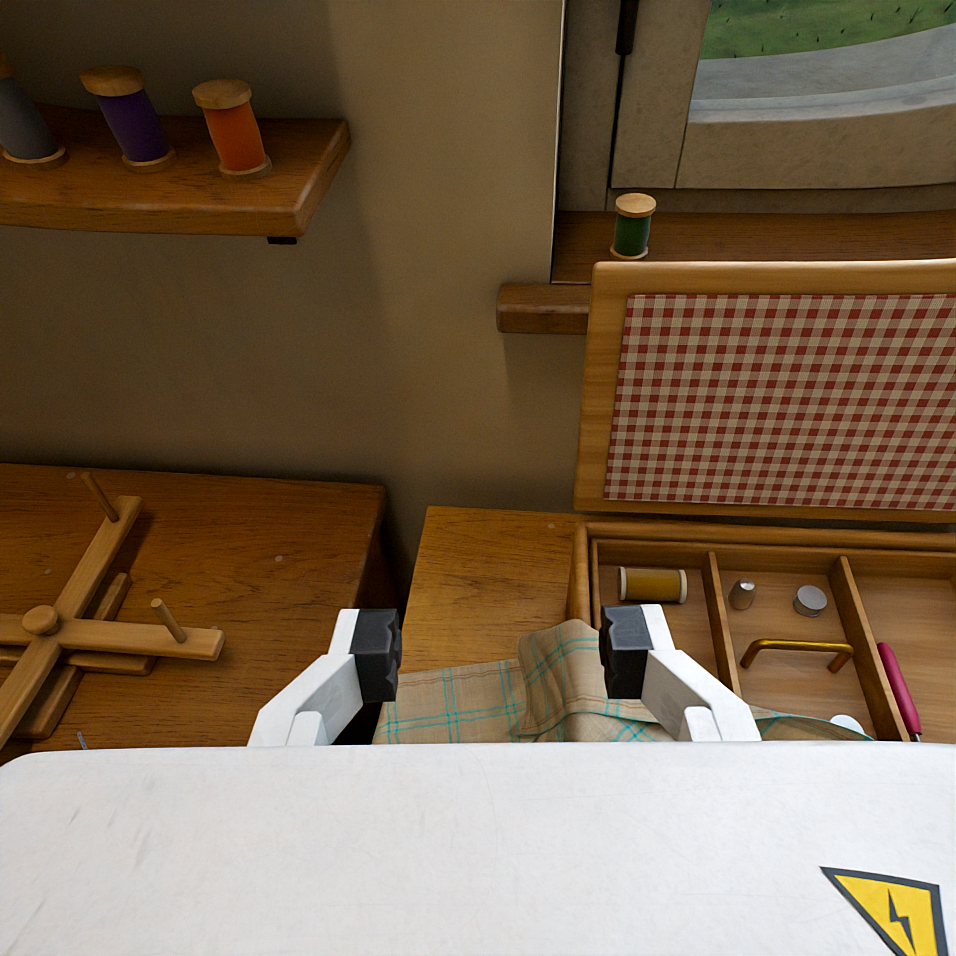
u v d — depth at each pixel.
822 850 0.107
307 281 0.535
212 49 0.414
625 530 0.503
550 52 0.393
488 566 0.631
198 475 0.723
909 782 0.116
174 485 0.715
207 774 0.121
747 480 0.474
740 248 0.527
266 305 0.558
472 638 0.584
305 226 0.372
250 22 0.401
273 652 0.584
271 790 0.118
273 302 0.555
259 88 0.427
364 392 0.624
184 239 0.518
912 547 0.492
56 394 0.674
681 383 0.431
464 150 0.442
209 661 0.581
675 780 0.117
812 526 0.704
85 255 0.540
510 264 0.503
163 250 0.528
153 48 0.419
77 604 0.574
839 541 0.493
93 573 0.594
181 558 0.653
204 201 0.367
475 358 0.577
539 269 0.504
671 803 0.114
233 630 0.600
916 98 0.500
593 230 0.554
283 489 0.705
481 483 0.709
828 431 0.444
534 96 0.412
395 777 0.119
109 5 0.408
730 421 0.445
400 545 0.821
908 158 0.513
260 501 0.696
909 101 0.499
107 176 0.390
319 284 0.536
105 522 0.631
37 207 0.376
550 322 0.498
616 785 0.117
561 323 0.497
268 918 0.101
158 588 0.632
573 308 0.488
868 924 0.099
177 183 0.382
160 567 0.647
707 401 0.437
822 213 0.557
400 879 0.105
